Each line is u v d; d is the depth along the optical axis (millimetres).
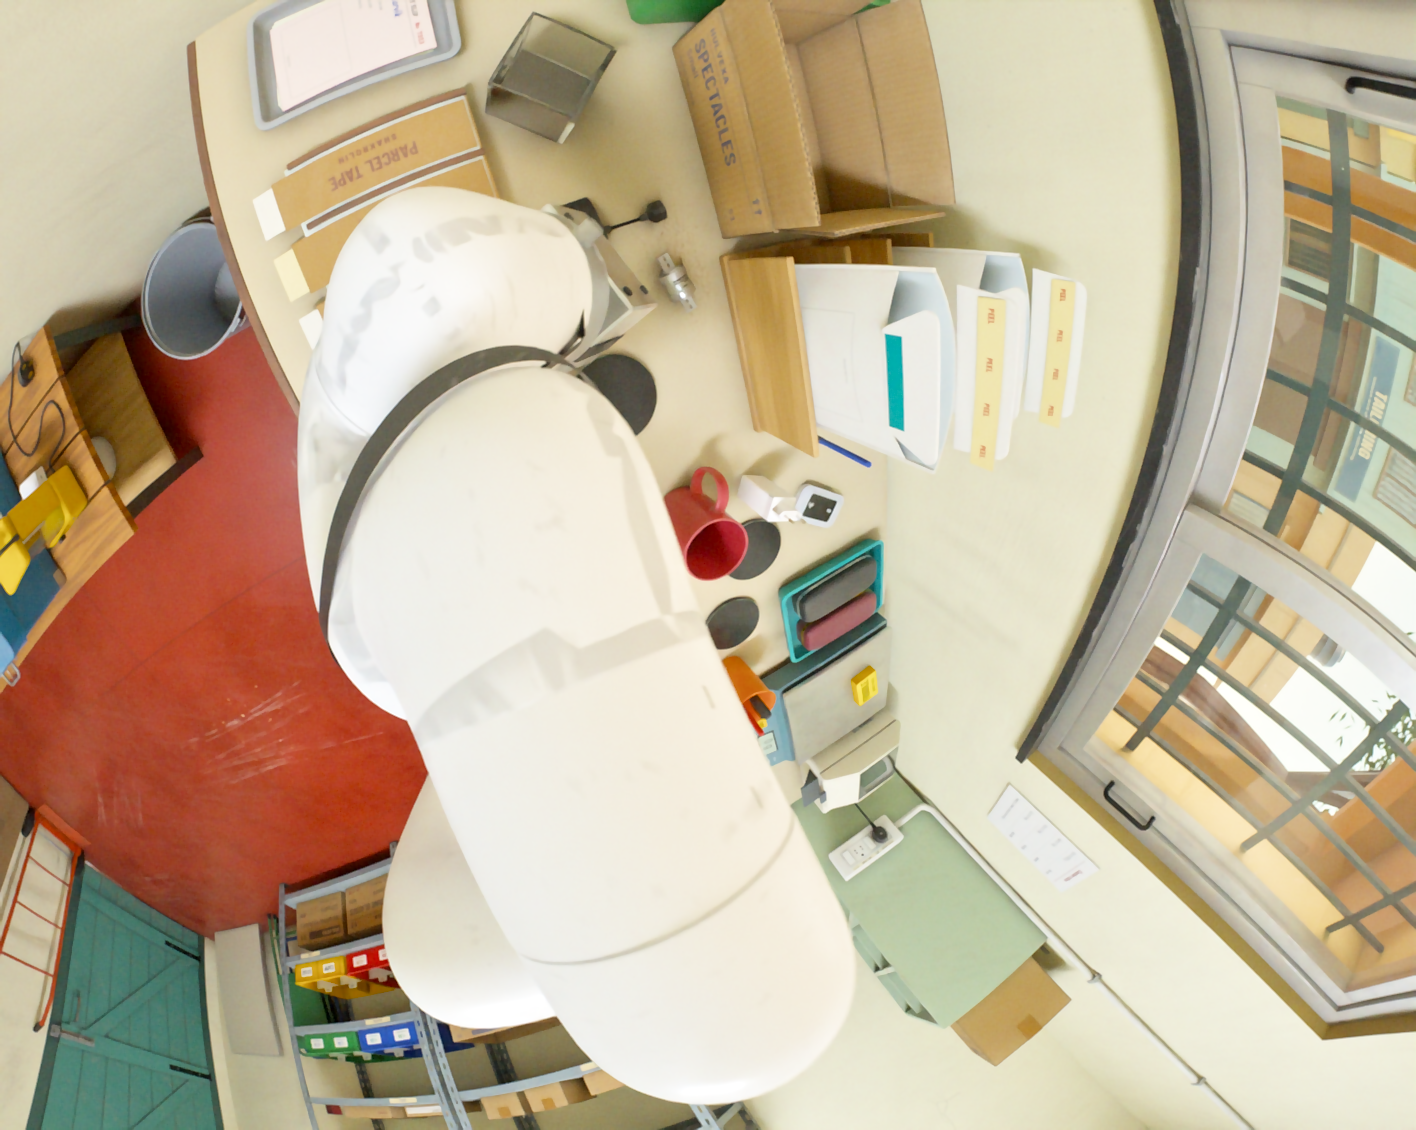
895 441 414
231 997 951
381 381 120
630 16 290
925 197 377
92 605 651
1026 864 820
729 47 276
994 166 360
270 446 889
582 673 81
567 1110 967
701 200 428
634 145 371
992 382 335
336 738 1318
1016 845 829
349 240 102
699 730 89
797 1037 64
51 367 243
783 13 277
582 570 88
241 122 180
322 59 187
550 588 84
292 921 1555
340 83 212
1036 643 615
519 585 82
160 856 970
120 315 493
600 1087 898
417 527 84
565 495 91
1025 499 542
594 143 354
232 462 843
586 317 180
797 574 765
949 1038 1036
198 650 938
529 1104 839
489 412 91
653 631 93
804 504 680
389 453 95
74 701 621
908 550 828
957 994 744
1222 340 263
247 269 256
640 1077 58
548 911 68
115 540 449
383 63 221
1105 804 591
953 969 799
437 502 84
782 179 324
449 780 77
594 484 96
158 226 362
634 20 293
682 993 63
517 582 82
